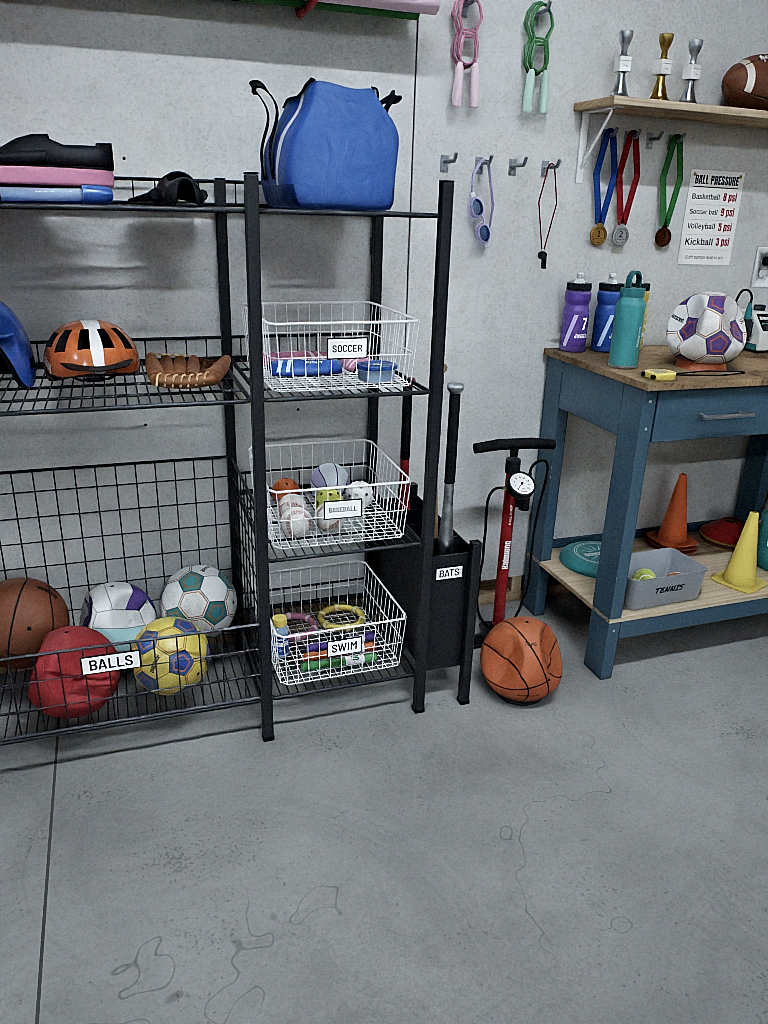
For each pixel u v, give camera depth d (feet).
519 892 4.900
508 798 5.693
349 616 7.403
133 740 6.178
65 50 5.431
